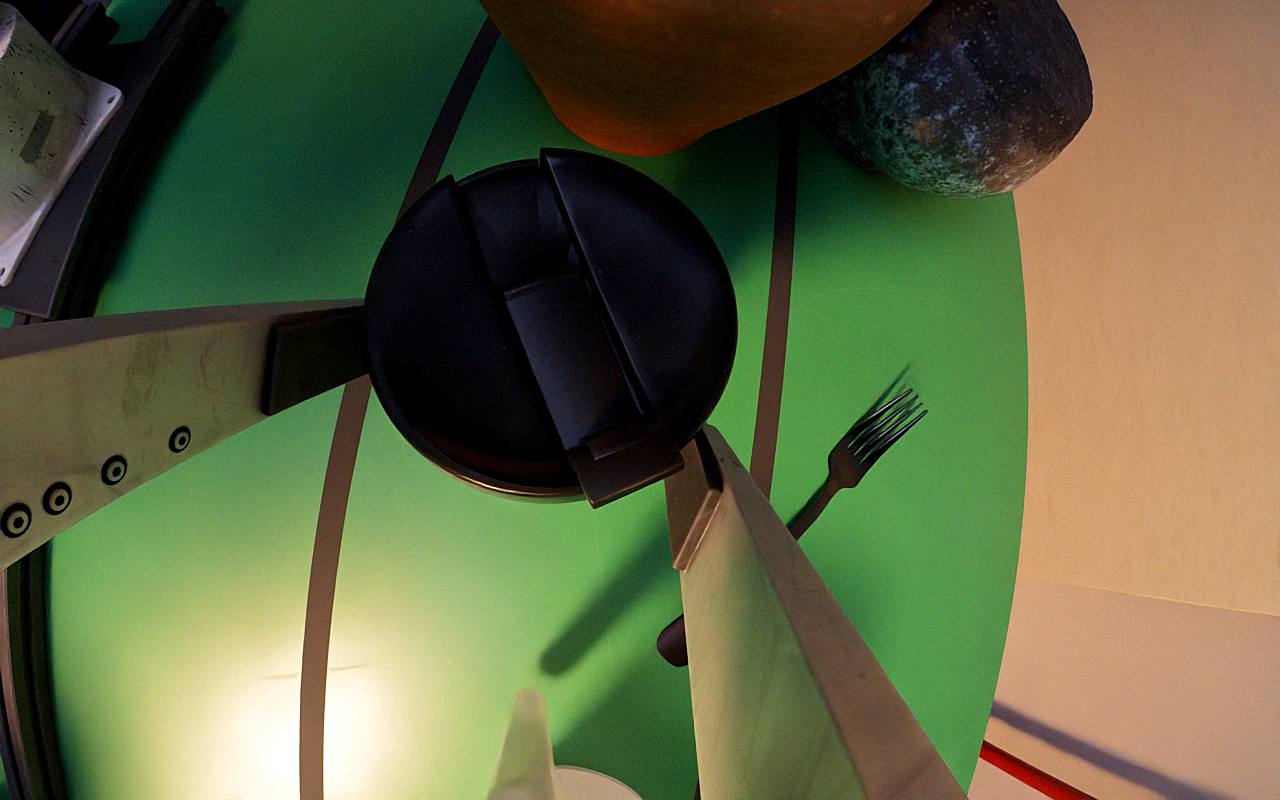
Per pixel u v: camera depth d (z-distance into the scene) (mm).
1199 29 219
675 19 111
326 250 209
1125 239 330
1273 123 173
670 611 226
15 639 115
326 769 175
